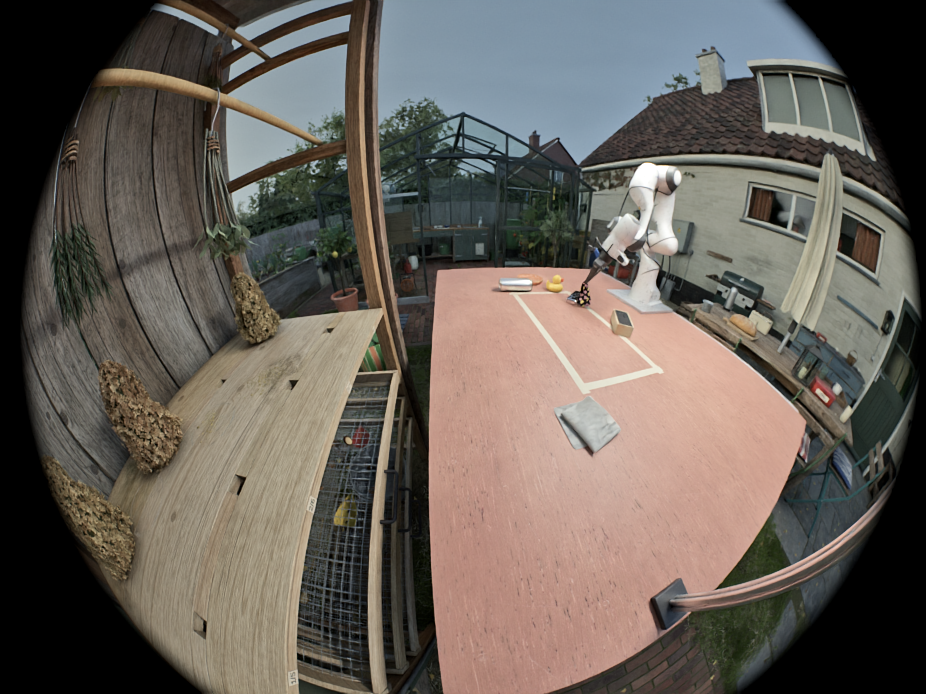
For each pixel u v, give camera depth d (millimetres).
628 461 295
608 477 278
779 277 1061
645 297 895
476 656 73
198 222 269
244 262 485
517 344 647
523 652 73
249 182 321
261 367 335
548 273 1362
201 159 207
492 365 564
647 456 293
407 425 851
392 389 622
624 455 308
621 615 86
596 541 191
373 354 1512
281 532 111
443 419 414
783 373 449
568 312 843
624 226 617
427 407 1418
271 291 2376
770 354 597
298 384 306
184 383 243
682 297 2964
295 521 127
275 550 93
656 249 772
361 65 243
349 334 456
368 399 748
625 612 87
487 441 369
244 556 70
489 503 267
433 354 607
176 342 232
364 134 364
